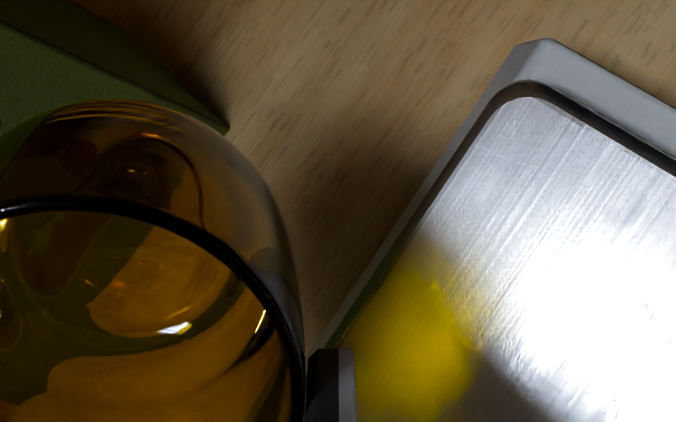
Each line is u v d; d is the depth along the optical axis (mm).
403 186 366
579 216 253
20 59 289
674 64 336
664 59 337
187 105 372
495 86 315
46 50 294
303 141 385
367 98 377
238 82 400
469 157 266
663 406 238
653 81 338
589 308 248
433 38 371
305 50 390
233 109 399
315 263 375
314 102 385
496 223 260
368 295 271
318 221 377
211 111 400
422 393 261
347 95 380
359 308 272
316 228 377
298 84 389
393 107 372
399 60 374
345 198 374
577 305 249
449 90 365
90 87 319
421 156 365
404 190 366
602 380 244
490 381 255
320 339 334
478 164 265
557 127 258
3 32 277
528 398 250
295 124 387
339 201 375
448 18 370
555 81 283
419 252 267
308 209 379
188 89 408
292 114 388
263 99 394
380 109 374
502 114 264
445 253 264
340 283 370
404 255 269
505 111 264
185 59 411
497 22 362
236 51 402
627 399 241
